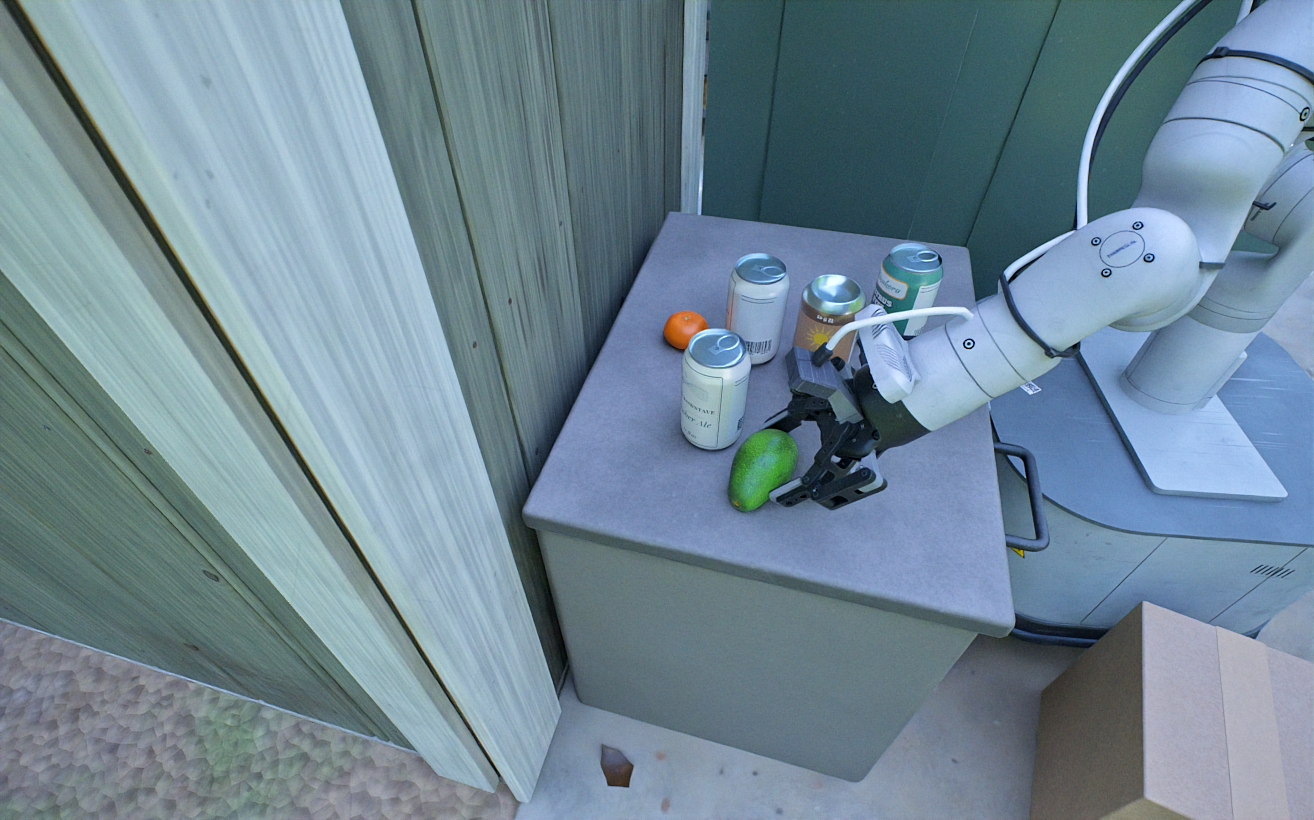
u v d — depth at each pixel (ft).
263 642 2.477
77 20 0.675
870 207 4.003
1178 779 2.168
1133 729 2.344
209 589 2.181
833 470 1.870
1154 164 1.418
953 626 1.852
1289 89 1.274
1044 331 1.480
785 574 1.905
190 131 0.814
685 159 3.905
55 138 0.822
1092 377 3.027
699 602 2.213
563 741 3.196
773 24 3.576
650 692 2.929
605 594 2.364
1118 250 1.352
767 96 3.846
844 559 1.922
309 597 1.747
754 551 1.947
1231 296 2.438
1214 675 2.403
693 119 3.748
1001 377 1.576
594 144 2.427
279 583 1.733
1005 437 2.809
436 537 1.636
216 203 0.867
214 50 0.825
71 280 0.998
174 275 1.011
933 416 1.677
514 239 1.915
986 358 1.567
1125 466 2.686
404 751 3.214
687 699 2.866
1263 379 3.026
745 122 4.008
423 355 1.426
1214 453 2.683
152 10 0.743
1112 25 2.954
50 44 0.700
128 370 1.147
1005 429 2.841
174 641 2.885
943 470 2.147
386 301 1.263
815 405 1.956
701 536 1.987
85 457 1.663
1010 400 2.964
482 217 1.706
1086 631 3.038
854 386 1.791
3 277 1.171
